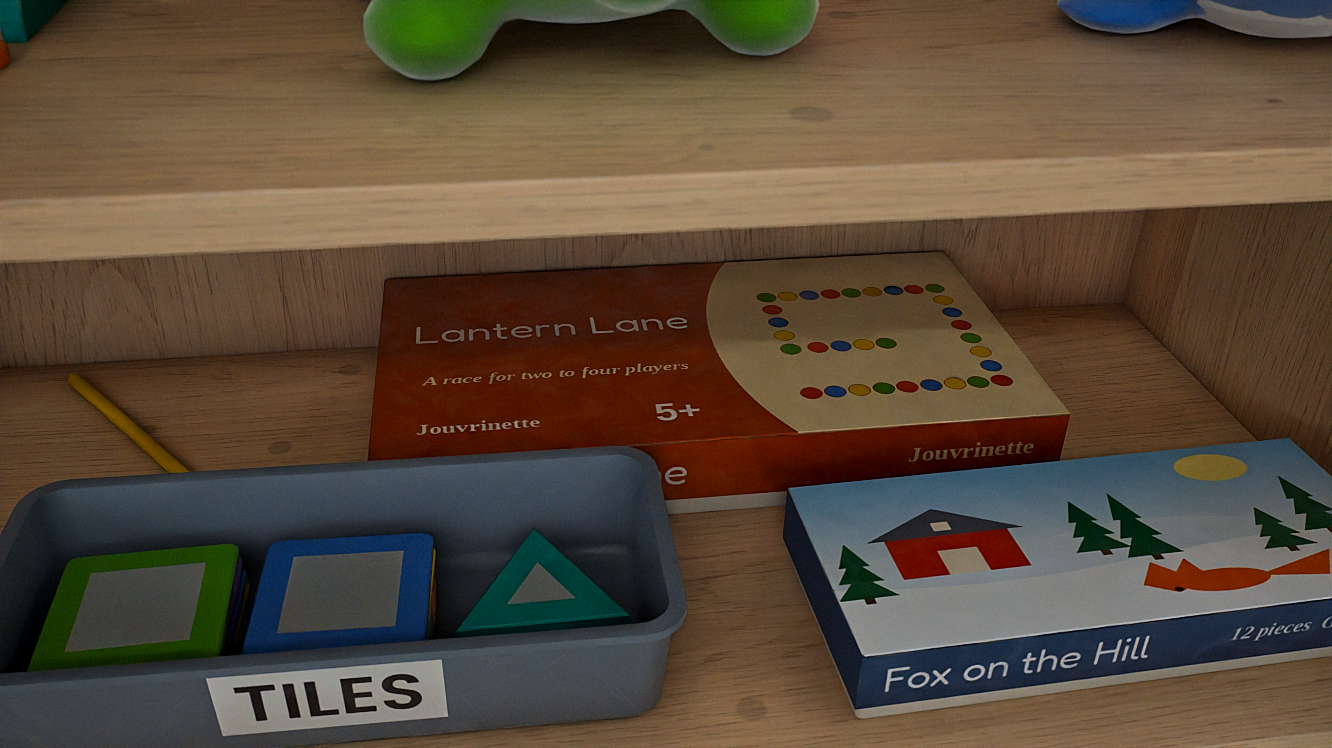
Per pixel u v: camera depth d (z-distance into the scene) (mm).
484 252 758
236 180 327
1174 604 524
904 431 628
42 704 463
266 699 477
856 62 427
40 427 695
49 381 737
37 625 531
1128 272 839
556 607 522
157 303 743
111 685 455
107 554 569
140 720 475
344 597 525
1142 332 814
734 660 549
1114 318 830
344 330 772
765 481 631
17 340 742
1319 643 546
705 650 554
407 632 507
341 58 419
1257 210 697
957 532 563
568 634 477
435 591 570
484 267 763
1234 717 526
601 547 604
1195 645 531
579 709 506
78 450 676
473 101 385
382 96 387
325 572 538
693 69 417
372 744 504
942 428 630
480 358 673
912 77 414
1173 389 754
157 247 325
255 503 567
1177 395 748
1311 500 590
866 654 496
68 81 393
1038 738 513
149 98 381
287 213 326
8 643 503
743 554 612
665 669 514
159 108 374
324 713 487
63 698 463
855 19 474
